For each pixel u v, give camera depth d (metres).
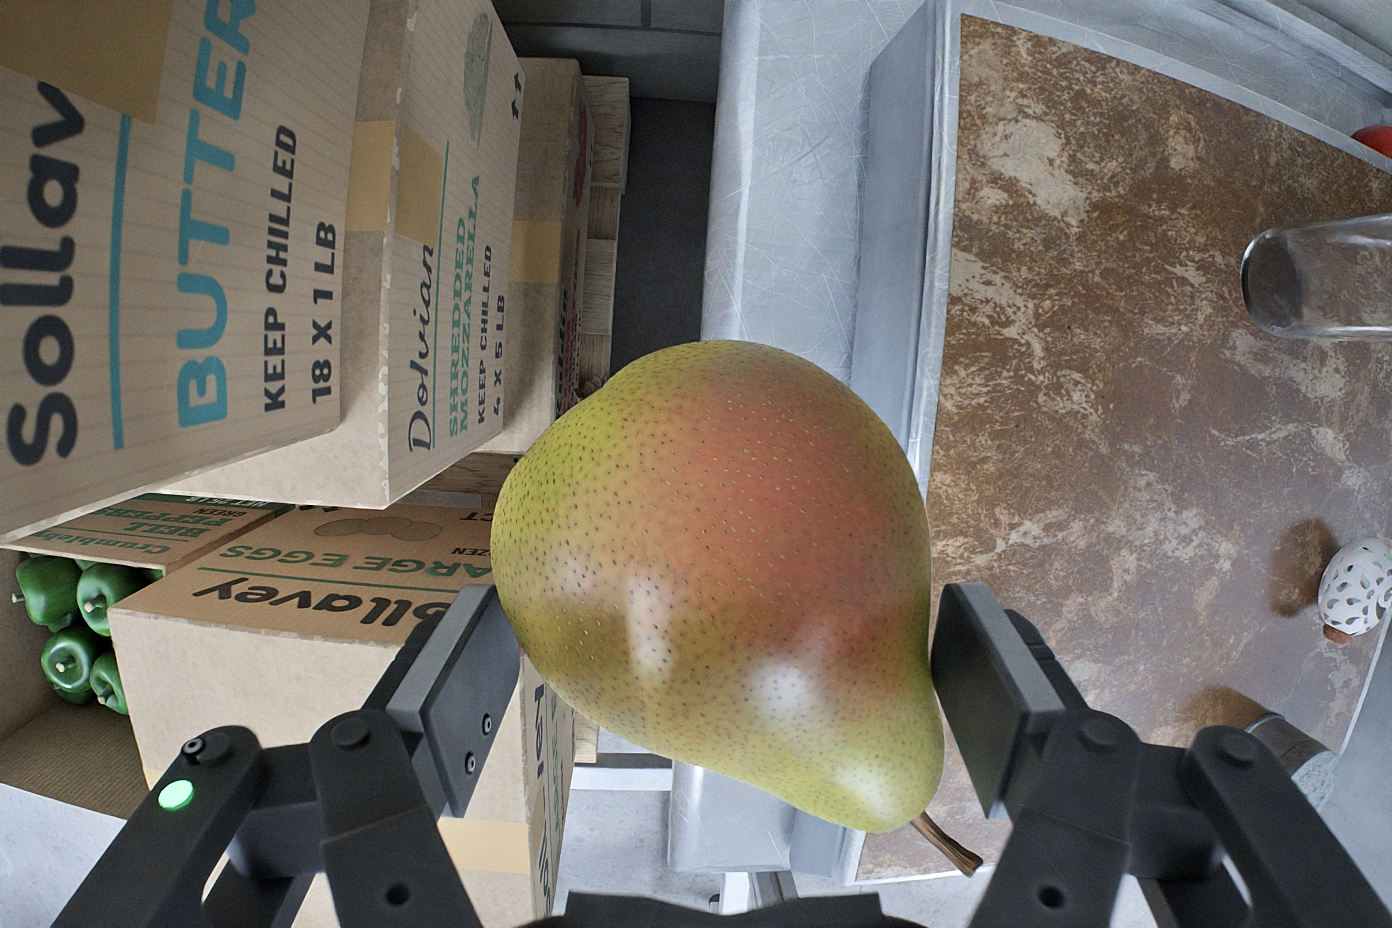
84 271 0.113
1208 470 0.284
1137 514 0.284
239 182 0.169
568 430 0.095
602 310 0.686
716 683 0.085
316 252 0.227
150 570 0.615
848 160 0.339
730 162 0.338
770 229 0.343
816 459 0.089
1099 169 0.251
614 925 0.055
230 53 0.150
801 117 0.332
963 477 0.272
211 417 0.171
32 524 0.103
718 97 0.343
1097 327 0.265
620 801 0.965
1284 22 0.314
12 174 0.087
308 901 0.415
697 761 0.101
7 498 0.096
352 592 0.450
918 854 0.311
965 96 0.241
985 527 0.277
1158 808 0.067
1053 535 0.282
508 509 0.097
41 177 0.095
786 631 0.084
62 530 0.497
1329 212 0.264
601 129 0.648
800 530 0.085
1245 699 0.317
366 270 0.256
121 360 0.129
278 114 0.183
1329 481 0.295
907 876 0.314
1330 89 0.349
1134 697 0.305
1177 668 0.305
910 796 0.114
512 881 0.422
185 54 0.131
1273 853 0.052
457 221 0.346
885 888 1.051
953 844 0.131
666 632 0.083
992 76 0.240
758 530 0.083
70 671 0.579
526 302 0.502
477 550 0.572
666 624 0.083
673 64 0.665
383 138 0.245
